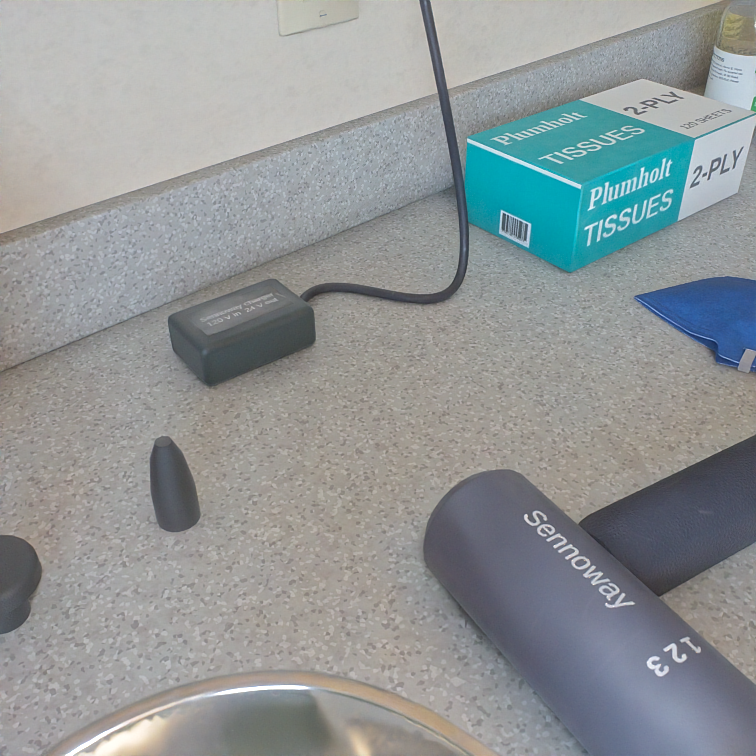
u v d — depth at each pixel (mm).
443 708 347
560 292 605
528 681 333
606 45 809
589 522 368
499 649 348
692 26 893
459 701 349
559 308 588
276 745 213
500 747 333
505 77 736
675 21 874
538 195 620
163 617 384
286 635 375
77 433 486
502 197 650
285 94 607
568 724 314
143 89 533
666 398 507
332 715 208
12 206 510
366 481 453
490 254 650
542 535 340
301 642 372
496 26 721
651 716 285
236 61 569
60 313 543
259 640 374
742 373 526
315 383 522
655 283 613
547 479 453
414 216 703
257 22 566
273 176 609
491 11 709
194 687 206
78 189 534
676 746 278
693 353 544
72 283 540
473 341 557
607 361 538
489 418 494
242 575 403
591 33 813
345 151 645
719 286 587
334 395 512
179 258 586
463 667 362
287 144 619
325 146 630
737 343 539
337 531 424
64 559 412
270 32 576
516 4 726
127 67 520
